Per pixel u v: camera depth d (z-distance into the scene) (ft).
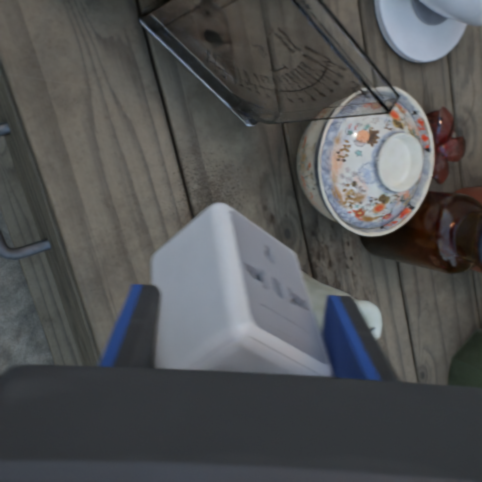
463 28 1.798
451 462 0.293
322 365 0.498
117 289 1.374
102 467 0.275
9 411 0.302
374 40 1.669
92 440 0.287
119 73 1.310
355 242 1.738
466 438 0.309
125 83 1.320
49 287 3.511
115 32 1.295
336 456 0.289
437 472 0.286
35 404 0.308
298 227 1.624
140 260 1.394
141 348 0.433
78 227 1.308
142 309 0.491
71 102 1.266
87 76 1.276
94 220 1.324
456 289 1.991
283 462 0.282
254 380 0.337
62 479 0.272
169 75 1.372
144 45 1.331
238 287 0.471
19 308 3.976
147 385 0.327
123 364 0.403
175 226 1.429
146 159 1.368
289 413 0.314
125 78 1.318
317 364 0.493
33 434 0.289
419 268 1.889
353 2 1.614
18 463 0.273
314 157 1.362
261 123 1.517
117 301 1.378
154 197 1.390
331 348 0.527
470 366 1.951
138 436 0.291
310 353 0.493
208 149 1.449
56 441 0.285
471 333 2.059
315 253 1.666
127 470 0.275
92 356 1.493
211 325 0.459
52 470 0.273
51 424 0.295
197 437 0.293
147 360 0.456
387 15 1.641
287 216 1.599
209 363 0.453
